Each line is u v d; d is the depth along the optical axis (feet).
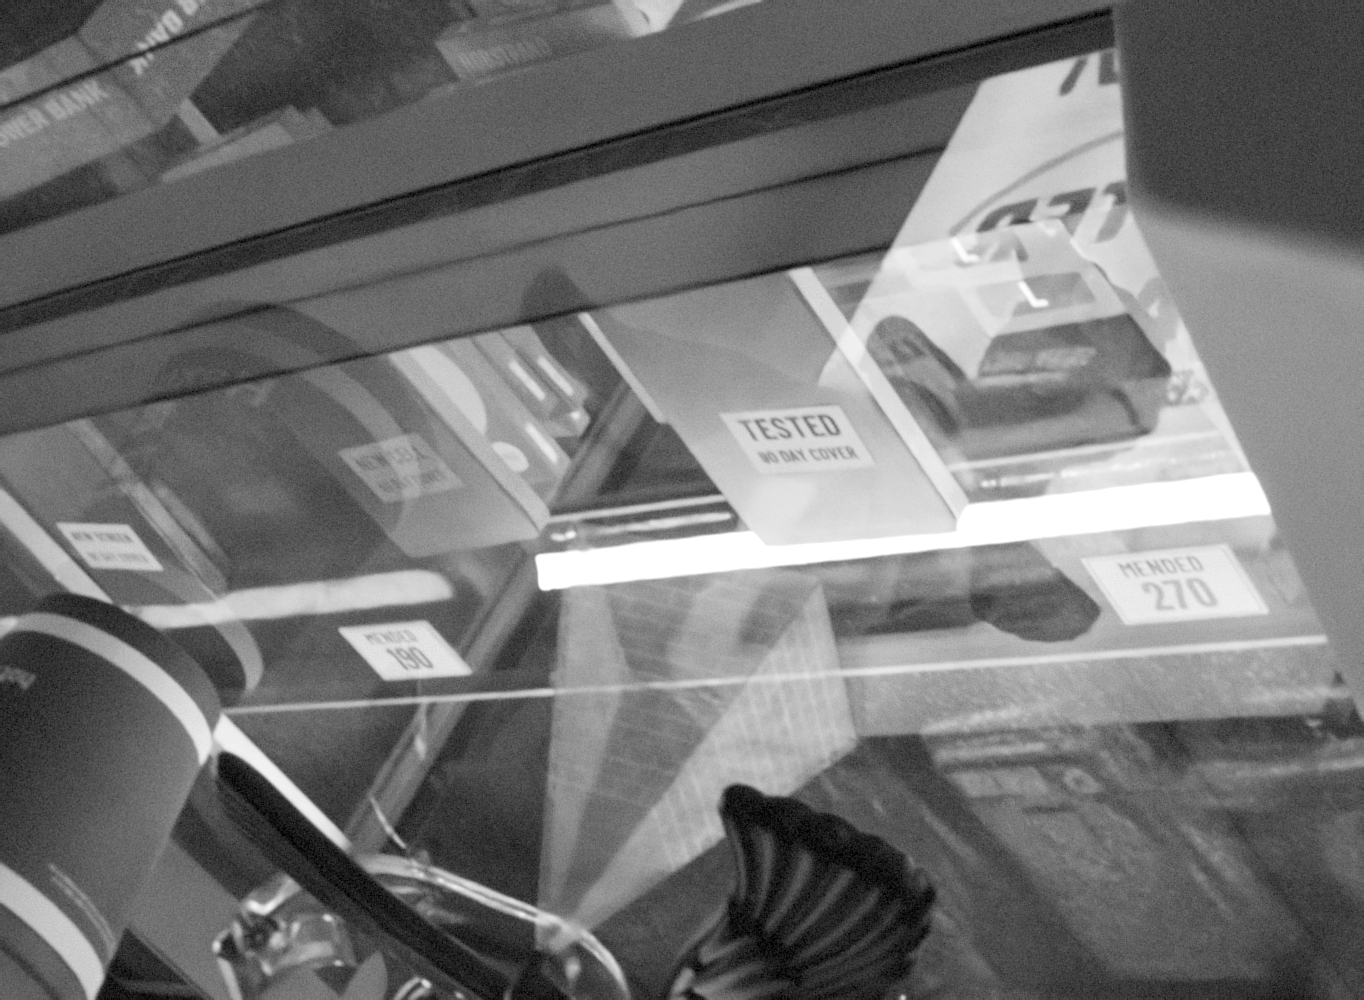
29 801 1.773
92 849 1.794
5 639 1.893
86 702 1.835
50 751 1.801
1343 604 0.164
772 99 1.234
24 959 1.724
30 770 1.787
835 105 1.195
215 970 2.209
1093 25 1.108
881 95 1.176
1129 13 0.221
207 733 1.925
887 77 1.186
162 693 1.876
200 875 2.210
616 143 1.307
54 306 1.646
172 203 1.636
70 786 1.796
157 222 1.626
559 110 1.369
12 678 1.840
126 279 1.600
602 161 1.302
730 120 1.250
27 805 1.771
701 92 1.278
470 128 1.425
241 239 1.514
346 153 1.513
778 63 1.251
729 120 1.251
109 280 1.611
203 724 1.915
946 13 1.185
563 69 1.410
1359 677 0.171
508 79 1.448
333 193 1.475
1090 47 1.095
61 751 1.805
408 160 1.444
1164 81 0.187
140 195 1.690
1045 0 1.137
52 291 1.651
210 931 2.210
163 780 1.867
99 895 1.796
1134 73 0.195
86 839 1.791
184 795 1.911
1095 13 1.106
